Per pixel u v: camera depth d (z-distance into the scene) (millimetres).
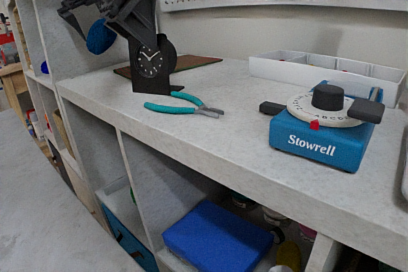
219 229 532
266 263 523
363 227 161
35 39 843
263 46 614
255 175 222
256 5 576
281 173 215
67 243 241
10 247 232
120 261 222
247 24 618
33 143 466
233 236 512
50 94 959
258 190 227
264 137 274
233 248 484
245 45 651
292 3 488
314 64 505
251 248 480
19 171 373
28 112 1432
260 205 691
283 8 532
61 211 286
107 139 779
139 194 483
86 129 716
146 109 375
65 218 275
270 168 223
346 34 459
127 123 370
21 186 335
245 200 647
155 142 329
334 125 208
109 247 238
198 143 272
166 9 764
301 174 211
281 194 209
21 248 231
